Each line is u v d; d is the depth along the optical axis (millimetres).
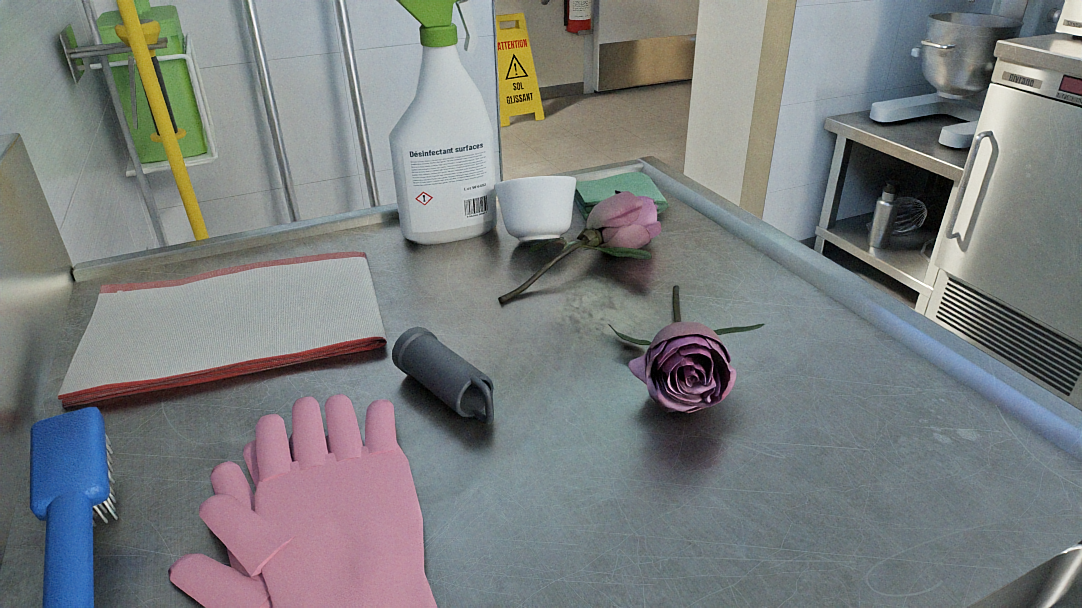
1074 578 403
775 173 2317
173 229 1614
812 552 394
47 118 836
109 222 1050
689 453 464
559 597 373
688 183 835
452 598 373
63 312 623
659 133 3833
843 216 2563
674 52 4572
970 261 1825
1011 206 1686
